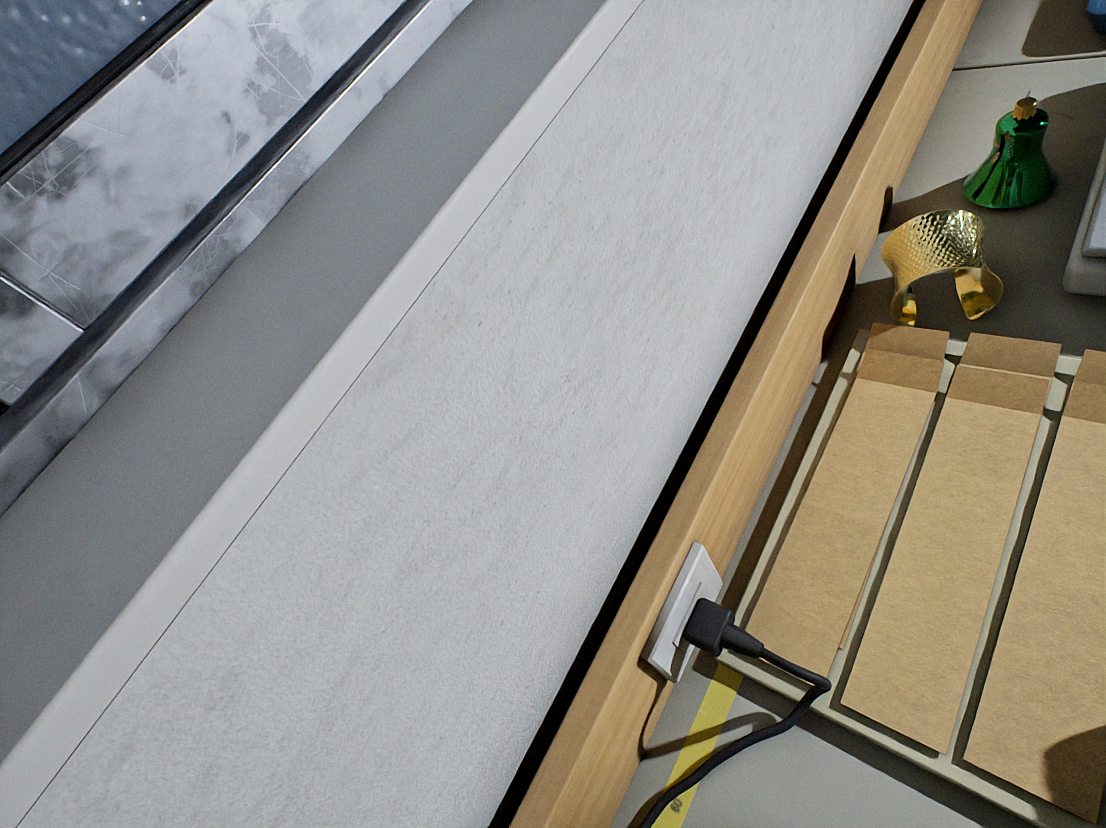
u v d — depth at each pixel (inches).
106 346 8.17
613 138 9.50
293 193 9.62
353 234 7.92
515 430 9.37
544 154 8.38
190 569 5.94
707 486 13.42
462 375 8.19
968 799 11.48
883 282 18.63
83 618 5.78
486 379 8.58
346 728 8.11
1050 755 11.03
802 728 13.19
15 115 7.42
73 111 7.75
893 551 13.98
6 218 7.35
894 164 19.10
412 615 8.57
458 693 9.88
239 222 9.10
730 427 14.00
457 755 10.29
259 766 7.15
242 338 7.61
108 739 5.72
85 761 5.61
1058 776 10.84
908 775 12.03
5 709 5.51
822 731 13.02
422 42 10.74
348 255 7.64
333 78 10.44
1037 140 16.83
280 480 6.46
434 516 8.43
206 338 8.04
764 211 14.89
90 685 5.48
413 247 7.10
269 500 6.42
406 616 8.48
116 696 5.68
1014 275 16.95
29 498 7.63
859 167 16.84
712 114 11.73
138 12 8.09
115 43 7.99
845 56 16.65
